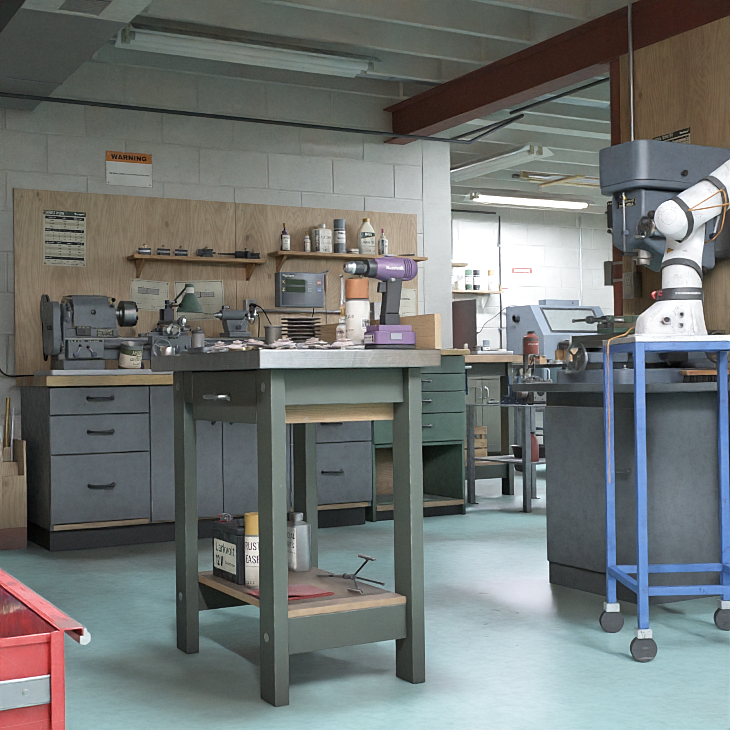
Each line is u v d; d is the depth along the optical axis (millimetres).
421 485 2921
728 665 3047
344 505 5906
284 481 2736
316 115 6529
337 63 5467
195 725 2588
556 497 4215
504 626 3553
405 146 6813
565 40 5351
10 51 4710
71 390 5212
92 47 4669
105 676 3024
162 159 6083
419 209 6856
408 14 5085
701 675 2951
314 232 6398
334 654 3227
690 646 3263
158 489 5405
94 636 3494
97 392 5270
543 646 3287
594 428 4024
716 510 3988
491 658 3157
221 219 6222
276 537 2724
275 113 6405
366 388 2876
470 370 7230
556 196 10131
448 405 6310
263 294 6338
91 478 5251
